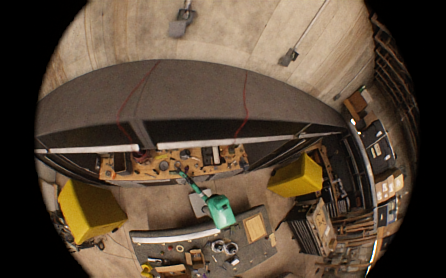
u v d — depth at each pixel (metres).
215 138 0.708
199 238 1.224
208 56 0.741
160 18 0.358
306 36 0.600
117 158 1.113
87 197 0.624
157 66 0.564
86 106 0.259
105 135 0.361
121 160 1.224
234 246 1.211
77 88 0.241
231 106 0.570
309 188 2.019
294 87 1.217
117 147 0.464
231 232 1.388
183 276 0.712
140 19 0.295
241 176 2.829
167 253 0.918
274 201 2.731
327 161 3.052
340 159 2.719
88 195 0.673
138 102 0.400
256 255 1.240
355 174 1.975
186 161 1.644
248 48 0.735
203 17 0.449
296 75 1.064
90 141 0.332
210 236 1.289
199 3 0.348
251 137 0.833
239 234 1.420
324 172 2.983
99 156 1.018
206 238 1.254
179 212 1.924
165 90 0.483
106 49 0.315
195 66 0.679
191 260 0.910
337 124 1.473
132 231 0.904
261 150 1.659
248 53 0.778
